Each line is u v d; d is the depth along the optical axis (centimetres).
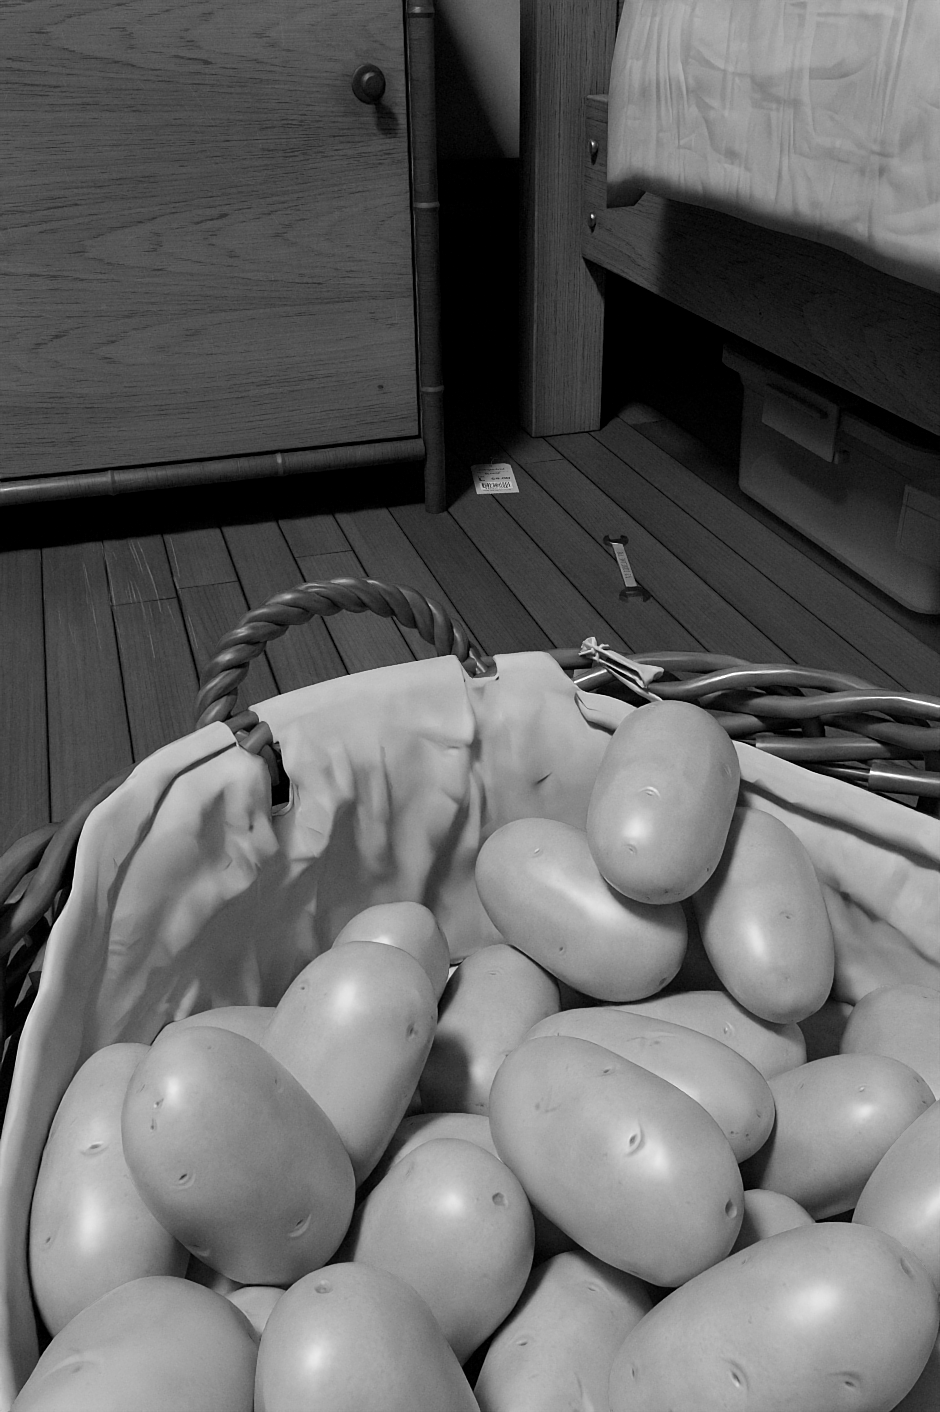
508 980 58.0
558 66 132.6
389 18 109.4
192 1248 41.9
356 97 111.5
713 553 121.2
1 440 116.5
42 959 49.3
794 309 102.0
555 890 57.4
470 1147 44.8
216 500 135.2
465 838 64.3
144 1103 39.7
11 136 105.5
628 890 54.4
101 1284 41.2
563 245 141.5
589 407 151.6
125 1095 40.7
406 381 124.7
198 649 105.5
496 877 59.2
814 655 103.0
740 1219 41.7
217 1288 45.5
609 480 138.8
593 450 147.4
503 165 161.7
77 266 111.4
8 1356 38.2
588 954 56.3
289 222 114.7
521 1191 44.4
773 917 55.4
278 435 123.6
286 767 58.1
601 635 106.7
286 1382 34.2
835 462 107.9
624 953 55.8
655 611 110.5
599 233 136.7
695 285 117.5
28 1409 32.9
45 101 105.0
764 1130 48.0
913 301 87.5
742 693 63.9
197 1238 40.8
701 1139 41.6
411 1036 48.9
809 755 61.9
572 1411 41.4
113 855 52.1
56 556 122.7
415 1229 43.1
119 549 124.0
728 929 55.7
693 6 94.0
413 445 127.1
